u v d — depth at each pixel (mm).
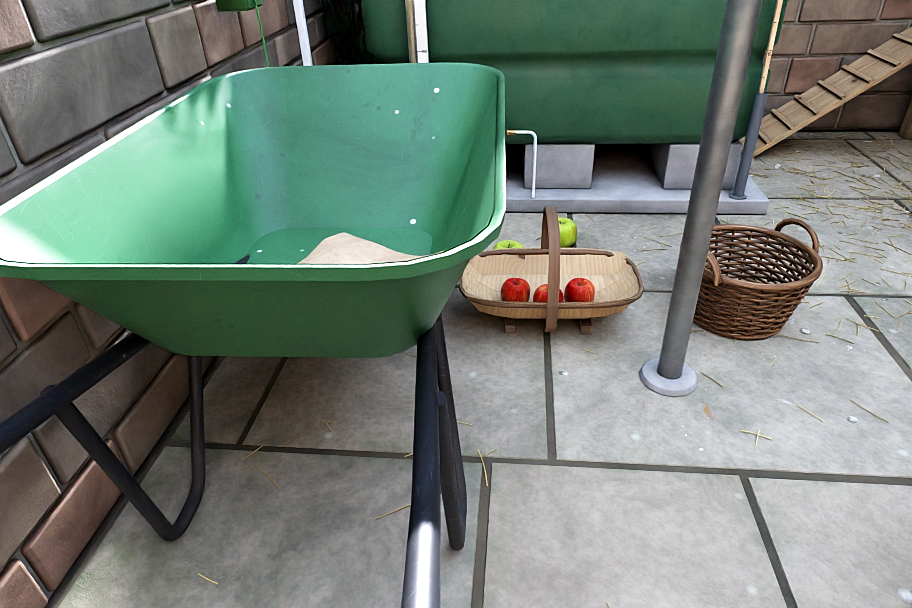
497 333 1447
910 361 1306
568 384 1287
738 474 1076
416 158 1230
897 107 2487
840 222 1852
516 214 1991
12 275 610
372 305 663
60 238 775
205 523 1025
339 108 1272
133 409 1100
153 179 972
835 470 1071
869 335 1389
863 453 1101
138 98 1087
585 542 969
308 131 1264
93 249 817
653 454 1117
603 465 1104
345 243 1095
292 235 1171
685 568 925
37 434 881
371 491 1069
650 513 1010
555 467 1099
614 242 1806
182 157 1059
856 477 1061
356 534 997
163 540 1000
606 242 1807
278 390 1303
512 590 906
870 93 2477
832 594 884
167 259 942
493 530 993
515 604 888
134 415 1099
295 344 770
